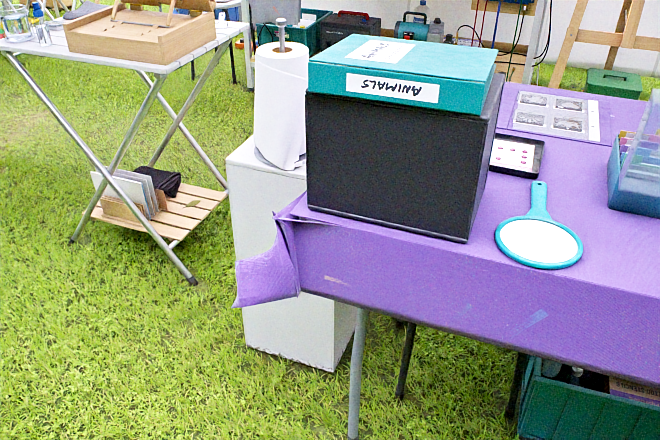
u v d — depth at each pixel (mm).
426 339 1638
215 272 1904
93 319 1700
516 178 974
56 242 2059
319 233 885
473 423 1407
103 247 2018
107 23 1567
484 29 3383
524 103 1233
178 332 1681
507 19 3304
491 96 757
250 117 2894
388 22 3580
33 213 2221
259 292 937
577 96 1275
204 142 2721
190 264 1947
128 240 2045
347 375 1553
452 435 1403
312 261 924
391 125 759
